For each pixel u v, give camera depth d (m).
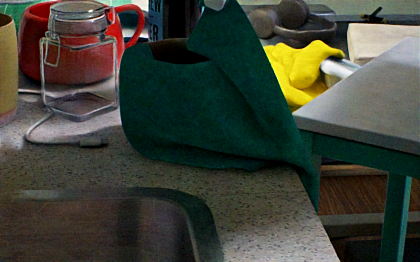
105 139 0.889
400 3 2.789
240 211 0.764
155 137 0.866
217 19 0.851
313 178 0.855
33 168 0.837
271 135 0.838
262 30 2.133
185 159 0.855
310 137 1.043
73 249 0.790
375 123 1.022
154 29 0.975
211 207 0.770
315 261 0.689
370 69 1.198
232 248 0.706
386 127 1.011
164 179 0.819
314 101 1.084
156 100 0.842
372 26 2.135
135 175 0.826
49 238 0.785
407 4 2.793
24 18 1.036
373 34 2.084
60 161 0.852
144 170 0.836
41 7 1.083
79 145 0.887
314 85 1.820
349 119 1.032
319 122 1.031
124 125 0.858
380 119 1.033
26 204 0.773
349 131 1.016
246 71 0.831
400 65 1.216
